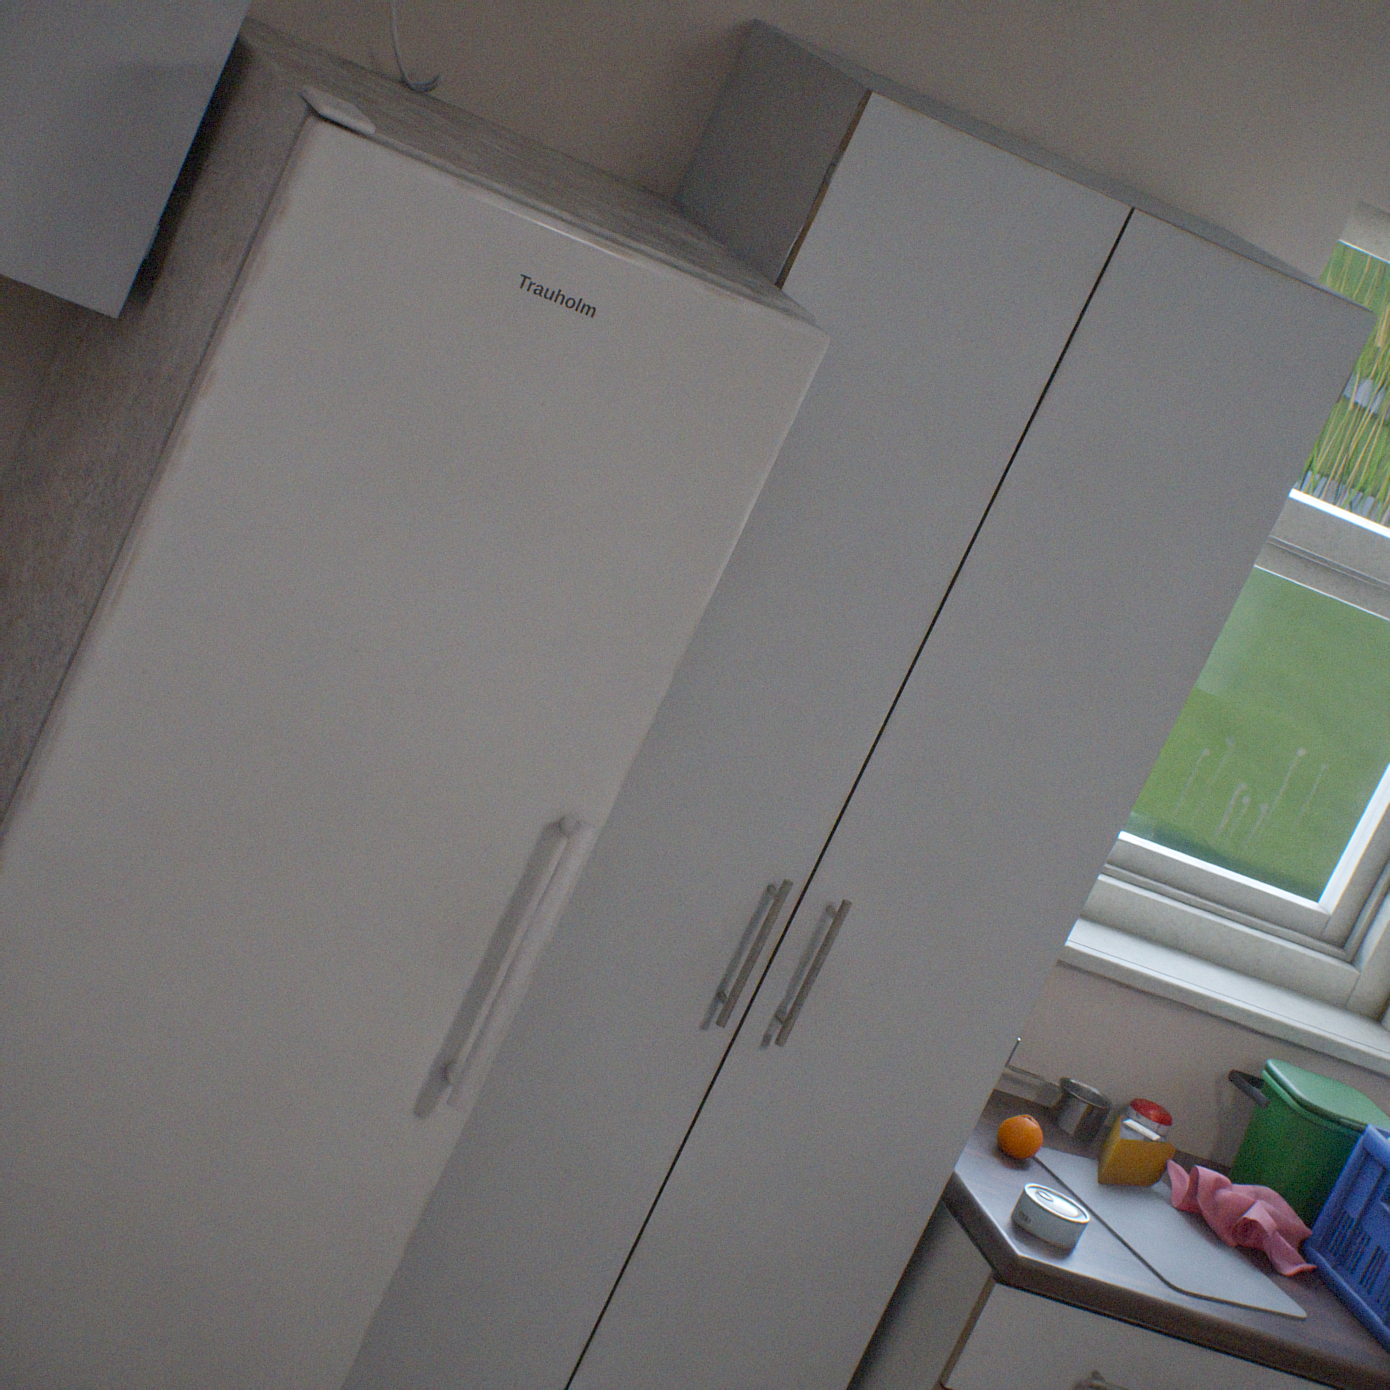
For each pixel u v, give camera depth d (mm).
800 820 4393
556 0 4419
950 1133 4595
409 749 3959
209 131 4069
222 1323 4120
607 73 4466
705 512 3968
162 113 3995
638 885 4359
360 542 3867
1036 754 4455
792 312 3991
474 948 4058
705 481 3956
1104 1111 5034
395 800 3974
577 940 4360
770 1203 4553
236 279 3805
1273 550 5180
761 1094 4499
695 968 4417
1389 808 5373
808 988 4426
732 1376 4619
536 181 4033
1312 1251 4942
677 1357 4587
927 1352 4567
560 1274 4501
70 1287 4052
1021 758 4451
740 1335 4603
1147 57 4660
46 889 3893
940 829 4451
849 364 4220
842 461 4256
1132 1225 4760
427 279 3795
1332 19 4716
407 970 4044
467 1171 4418
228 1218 4080
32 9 3921
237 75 4040
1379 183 4810
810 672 4333
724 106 4489
